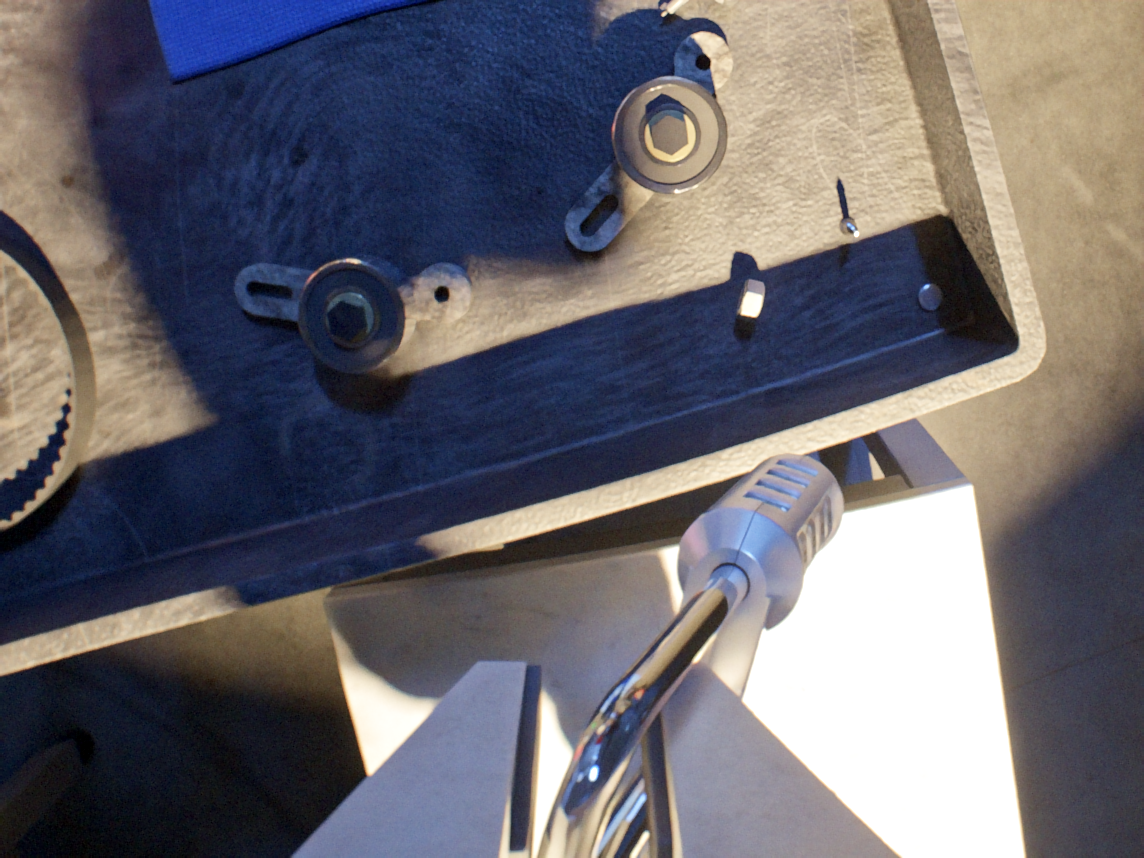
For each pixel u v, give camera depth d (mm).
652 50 494
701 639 117
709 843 82
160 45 463
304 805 1187
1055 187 1319
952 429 1297
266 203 470
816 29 503
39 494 435
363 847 77
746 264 497
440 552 414
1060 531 1312
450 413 479
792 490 163
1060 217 1319
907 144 507
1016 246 446
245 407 467
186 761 1170
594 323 488
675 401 492
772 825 85
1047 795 1304
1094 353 1321
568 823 86
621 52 492
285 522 466
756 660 140
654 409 491
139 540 458
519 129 486
